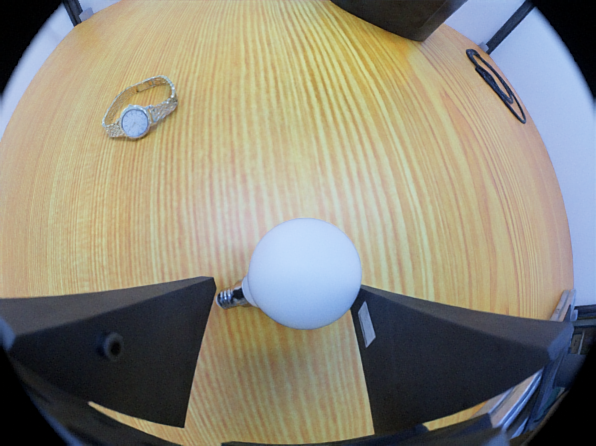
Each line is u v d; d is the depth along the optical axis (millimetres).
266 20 180
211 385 96
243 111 140
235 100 142
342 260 75
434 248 141
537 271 173
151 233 111
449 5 138
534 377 92
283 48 167
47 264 85
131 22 157
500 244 160
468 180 168
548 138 303
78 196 104
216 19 170
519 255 166
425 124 173
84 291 91
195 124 132
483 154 187
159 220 113
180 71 142
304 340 112
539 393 82
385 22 207
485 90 255
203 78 143
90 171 109
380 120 161
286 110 146
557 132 260
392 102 171
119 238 106
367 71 177
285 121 144
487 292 143
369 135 154
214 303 109
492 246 156
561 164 275
